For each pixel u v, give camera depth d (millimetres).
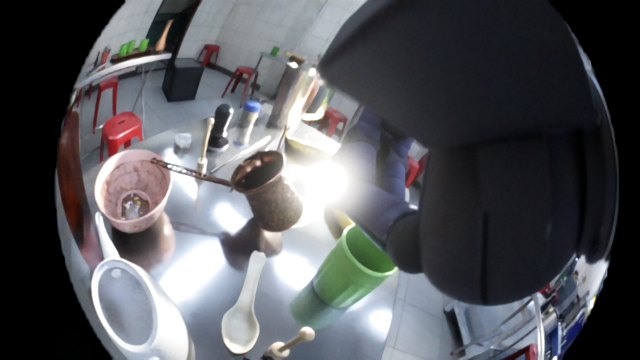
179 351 106
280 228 329
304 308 276
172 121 1632
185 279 215
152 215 195
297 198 344
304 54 2874
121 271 131
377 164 91
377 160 92
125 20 690
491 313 1202
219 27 2967
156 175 262
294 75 595
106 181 174
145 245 205
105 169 170
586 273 1873
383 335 286
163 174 258
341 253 267
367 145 80
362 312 310
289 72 603
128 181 230
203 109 2071
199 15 2267
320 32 2668
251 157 331
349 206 65
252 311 221
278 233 364
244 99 2450
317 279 304
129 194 228
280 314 252
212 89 2606
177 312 142
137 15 906
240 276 267
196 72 1884
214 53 3282
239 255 293
